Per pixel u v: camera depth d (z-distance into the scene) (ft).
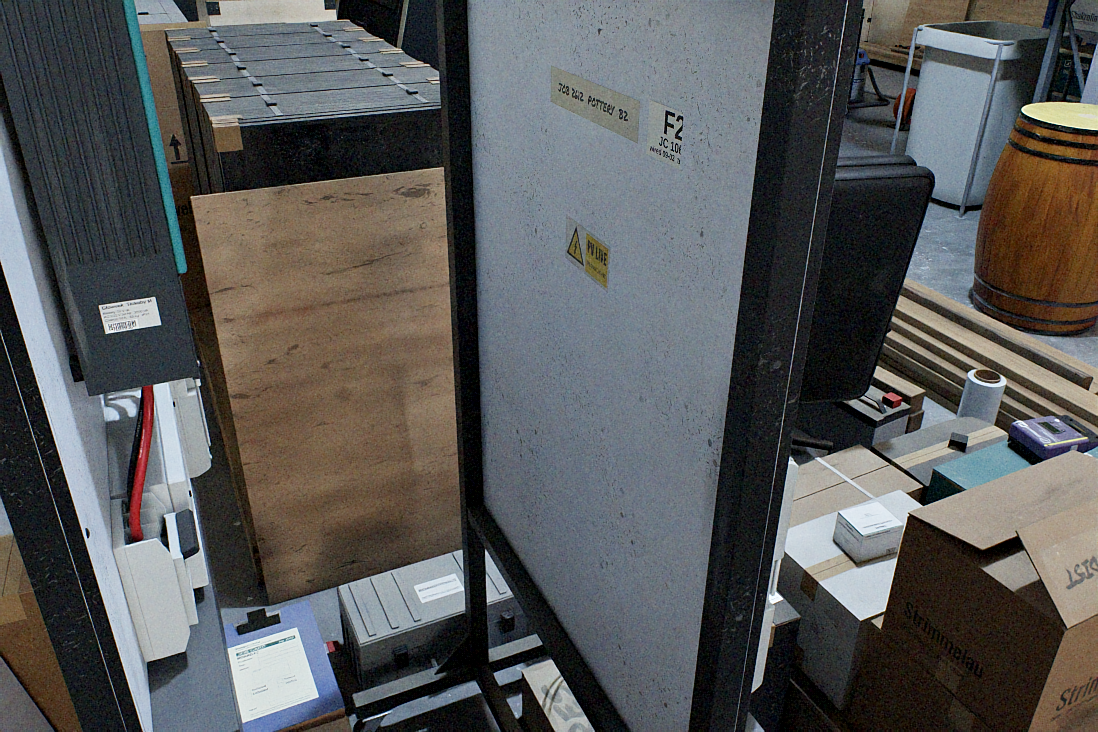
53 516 2.838
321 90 7.881
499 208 4.881
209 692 3.832
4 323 2.530
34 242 3.214
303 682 6.045
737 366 2.843
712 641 3.345
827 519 7.107
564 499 4.835
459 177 5.136
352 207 7.274
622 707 4.652
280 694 5.955
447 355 8.045
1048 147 12.030
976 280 13.619
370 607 7.206
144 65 3.096
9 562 5.374
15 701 5.154
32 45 2.934
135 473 3.639
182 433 4.988
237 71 8.569
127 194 3.251
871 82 26.827
